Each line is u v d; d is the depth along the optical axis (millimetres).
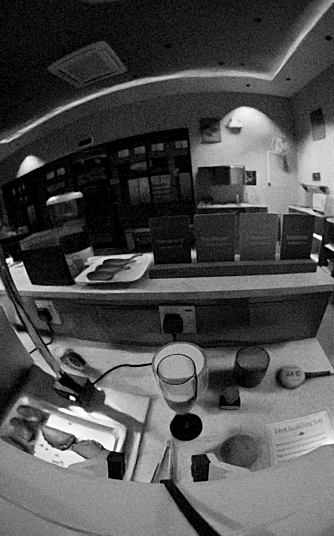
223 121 3079
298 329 446
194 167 3592
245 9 542
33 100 1829
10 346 360
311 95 1847
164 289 436
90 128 3343
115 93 2504
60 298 493
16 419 241
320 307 408
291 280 409
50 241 2927
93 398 355
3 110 1603
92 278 503
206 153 3434
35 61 929
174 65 1889
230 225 437
